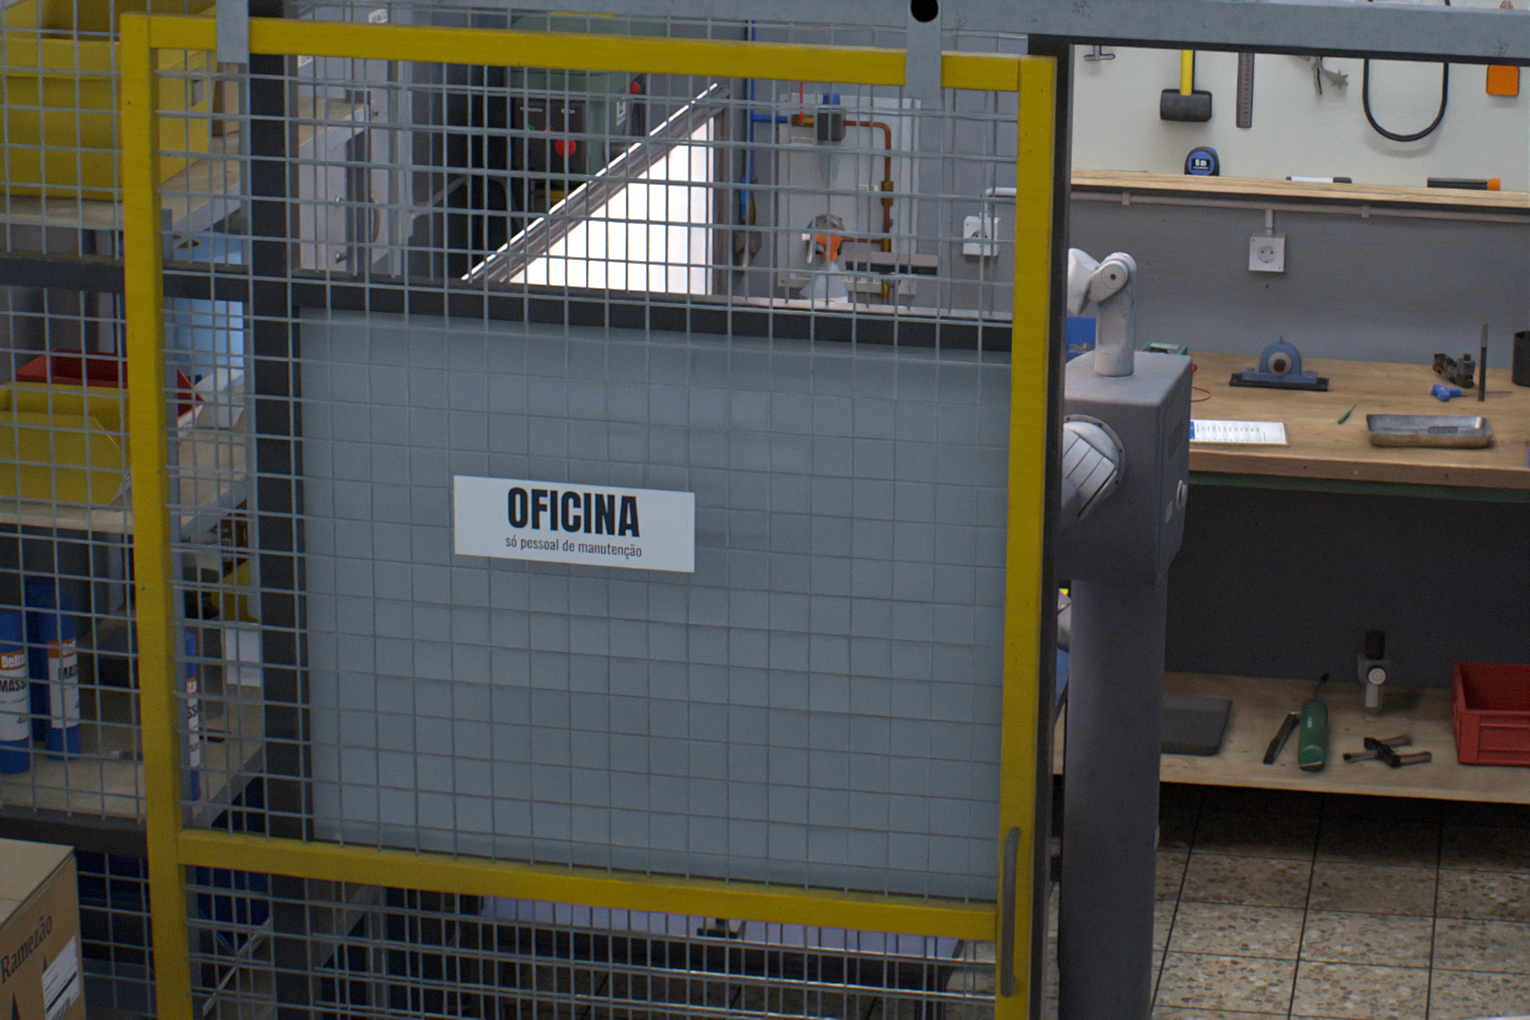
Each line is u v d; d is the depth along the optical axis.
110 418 4.981
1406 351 7.695
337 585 4.635
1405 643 7.808
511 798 4.503
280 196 4.501
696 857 4.638
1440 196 7.518
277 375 4.543
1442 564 7.767
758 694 4.587
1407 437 7.020
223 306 5.428
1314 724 7.316
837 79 4.273
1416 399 7.378
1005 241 4.294
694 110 6.357
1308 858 7.300
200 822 4.881
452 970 6.116
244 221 4.577
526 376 4.399
